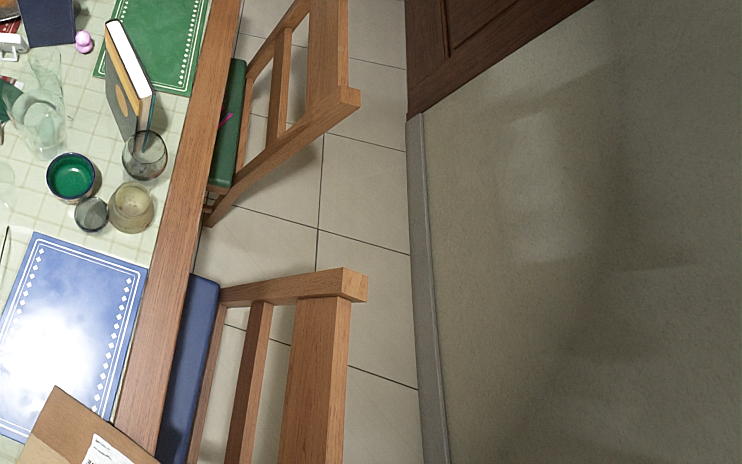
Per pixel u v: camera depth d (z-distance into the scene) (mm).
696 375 743
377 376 1301
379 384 1291
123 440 629
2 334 700
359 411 1262
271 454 1219
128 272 740
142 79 656
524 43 1233
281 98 980
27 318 710
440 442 1170
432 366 1250
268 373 1308
